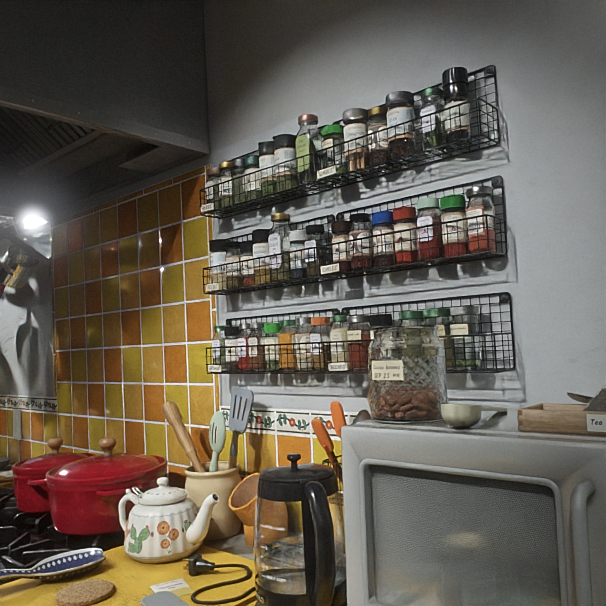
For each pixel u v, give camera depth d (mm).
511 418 853
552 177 991
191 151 1555
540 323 1002
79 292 2026
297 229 1373
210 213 1492
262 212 1451
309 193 1350
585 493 598
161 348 1706
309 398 1344
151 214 1746
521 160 1026
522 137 1026
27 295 2320
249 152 1484
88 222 1989
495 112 1058
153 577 1109
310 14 1353
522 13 1028
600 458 619
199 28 1588
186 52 1548
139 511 1201
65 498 1360
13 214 2089
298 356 1288
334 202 1301
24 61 1224
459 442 725
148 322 1751
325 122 1320
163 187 1711
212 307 1557
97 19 1359
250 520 1270
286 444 1376
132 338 1807
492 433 734
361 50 1256
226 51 1545
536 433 702
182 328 1642
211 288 1451
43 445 2196
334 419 1217
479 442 708
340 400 1285
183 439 1442
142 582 1088
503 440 689
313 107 1344
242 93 1503
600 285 941
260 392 1450
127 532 1203
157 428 1716
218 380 1541
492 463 697
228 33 1541
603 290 938
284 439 1380
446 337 1035
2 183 2041
